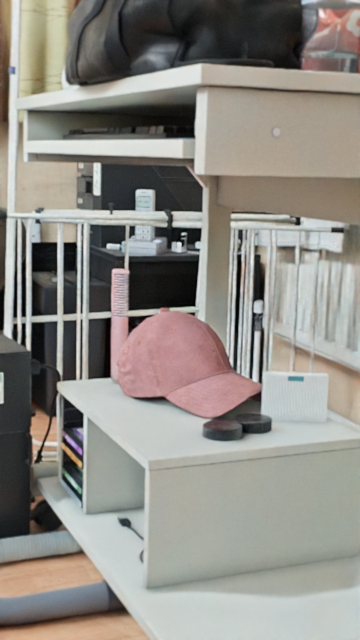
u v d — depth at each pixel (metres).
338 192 1.350
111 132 1.375
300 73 0.932
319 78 0.941
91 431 1.503
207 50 0.990
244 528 1.314
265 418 1.390
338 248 1.995
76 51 1.167
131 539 1.434
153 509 1.254
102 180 2.558
